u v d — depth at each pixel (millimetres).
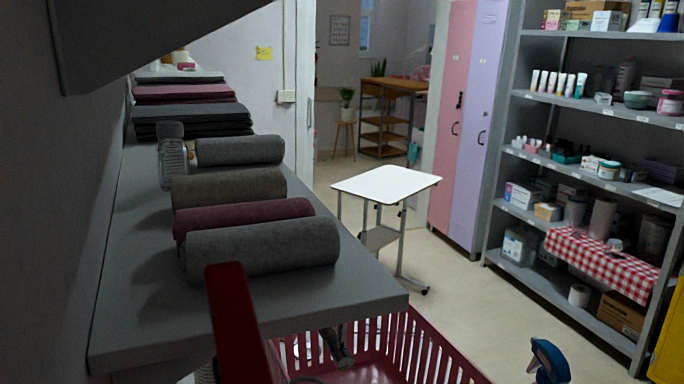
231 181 609
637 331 2338
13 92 236
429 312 2745
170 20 375
